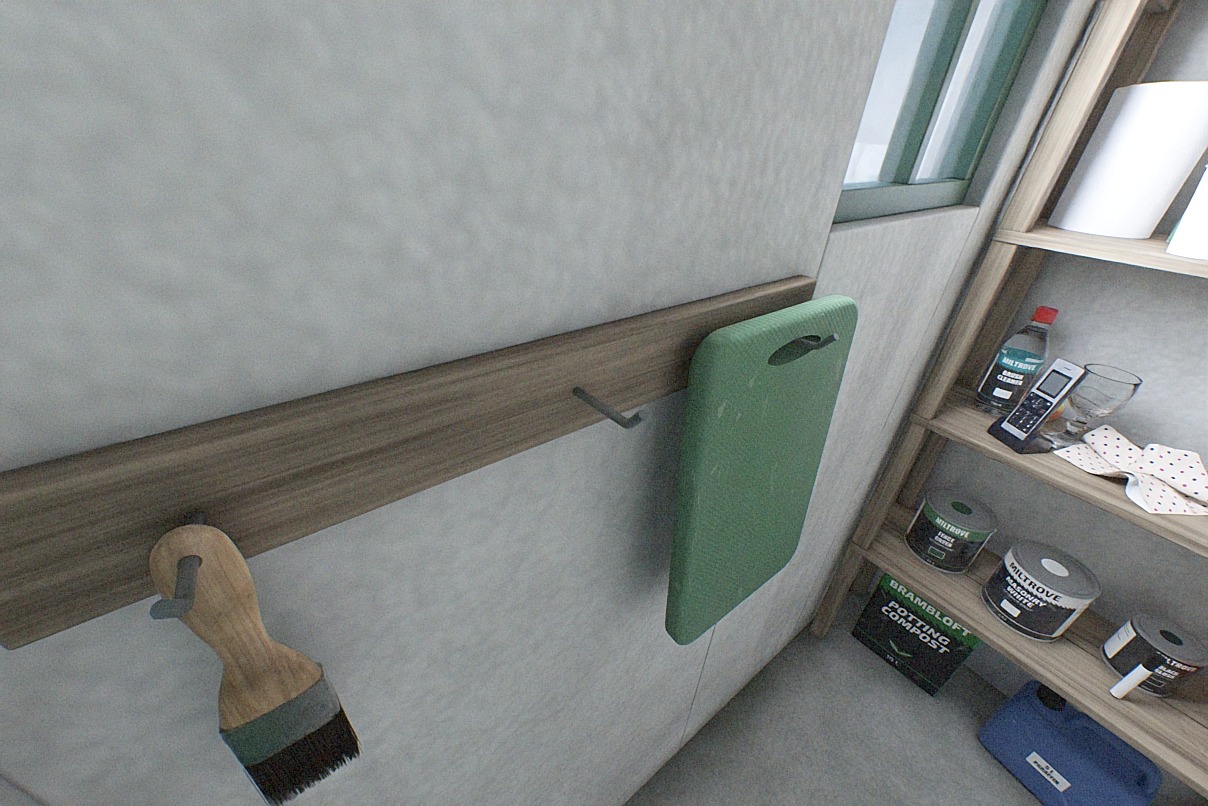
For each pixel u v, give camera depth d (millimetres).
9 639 200
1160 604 988
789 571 1035
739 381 397
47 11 151
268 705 250
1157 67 812
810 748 1165
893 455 1076
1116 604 1047
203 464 216
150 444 209
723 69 324
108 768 276
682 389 428
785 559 636
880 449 1049
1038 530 1131
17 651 223
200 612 209
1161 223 853
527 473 383
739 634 1013
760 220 423
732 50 321
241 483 230
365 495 275
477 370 285
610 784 919
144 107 172
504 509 385
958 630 1170
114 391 202
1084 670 951
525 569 439
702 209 371
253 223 206
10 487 183
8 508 182
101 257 182
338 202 221
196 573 192
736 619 947
